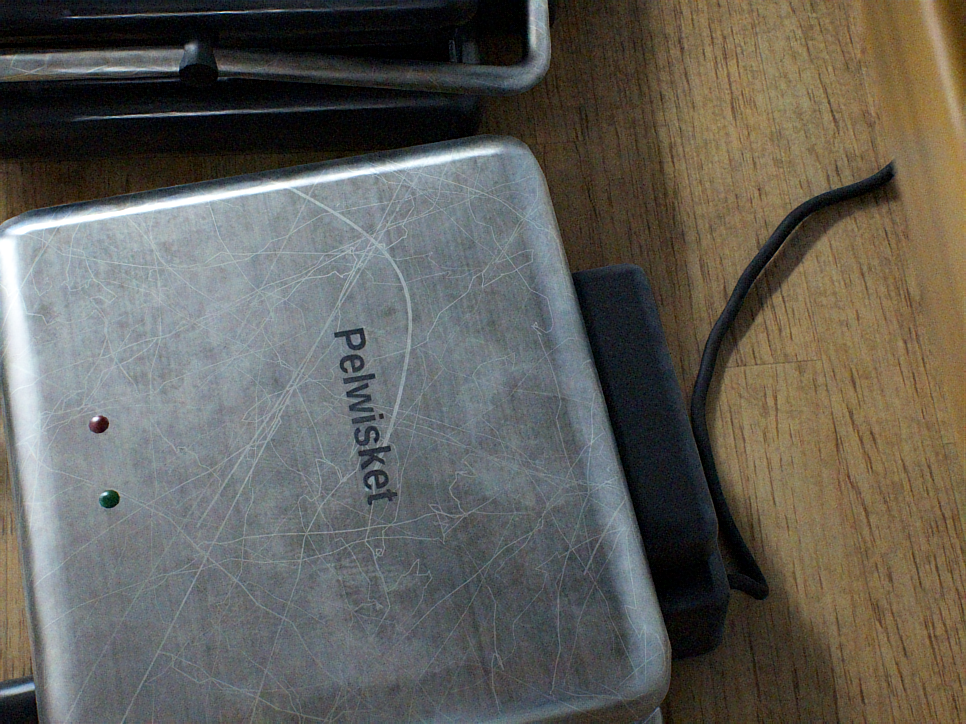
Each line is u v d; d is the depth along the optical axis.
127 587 0.822
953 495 0.971
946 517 0.965
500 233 0.897
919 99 0.259
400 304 0.880
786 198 1.045
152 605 0.818
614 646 0.812
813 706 0.924
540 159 1.055
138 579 0.823
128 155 1.029
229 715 0.798
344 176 0.911
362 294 0.883
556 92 1.074
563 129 1.064
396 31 0.969
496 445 0.850
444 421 0.855
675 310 1.015
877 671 0.931
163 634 0.813
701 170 1.053
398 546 0.830
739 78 1.079
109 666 0.807
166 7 0.951
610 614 0.817
